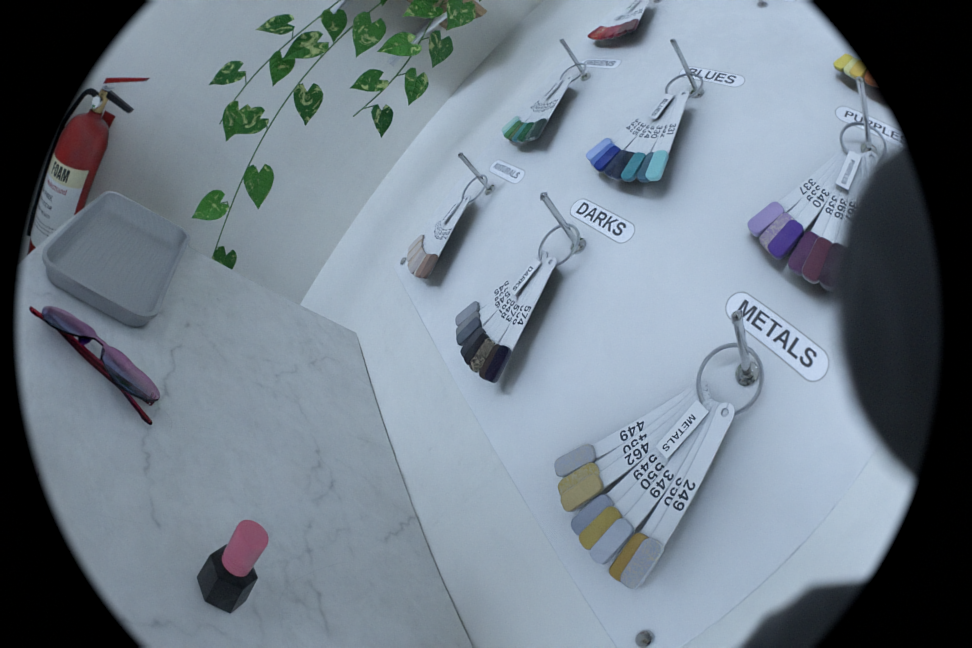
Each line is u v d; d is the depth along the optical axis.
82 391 0.198
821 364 0.177
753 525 0.172
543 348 0.343
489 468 0.355
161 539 0.177
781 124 0.241
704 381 0.220
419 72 0.811
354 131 0.832
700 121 0.307
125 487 0.182
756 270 0.231
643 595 0.198
